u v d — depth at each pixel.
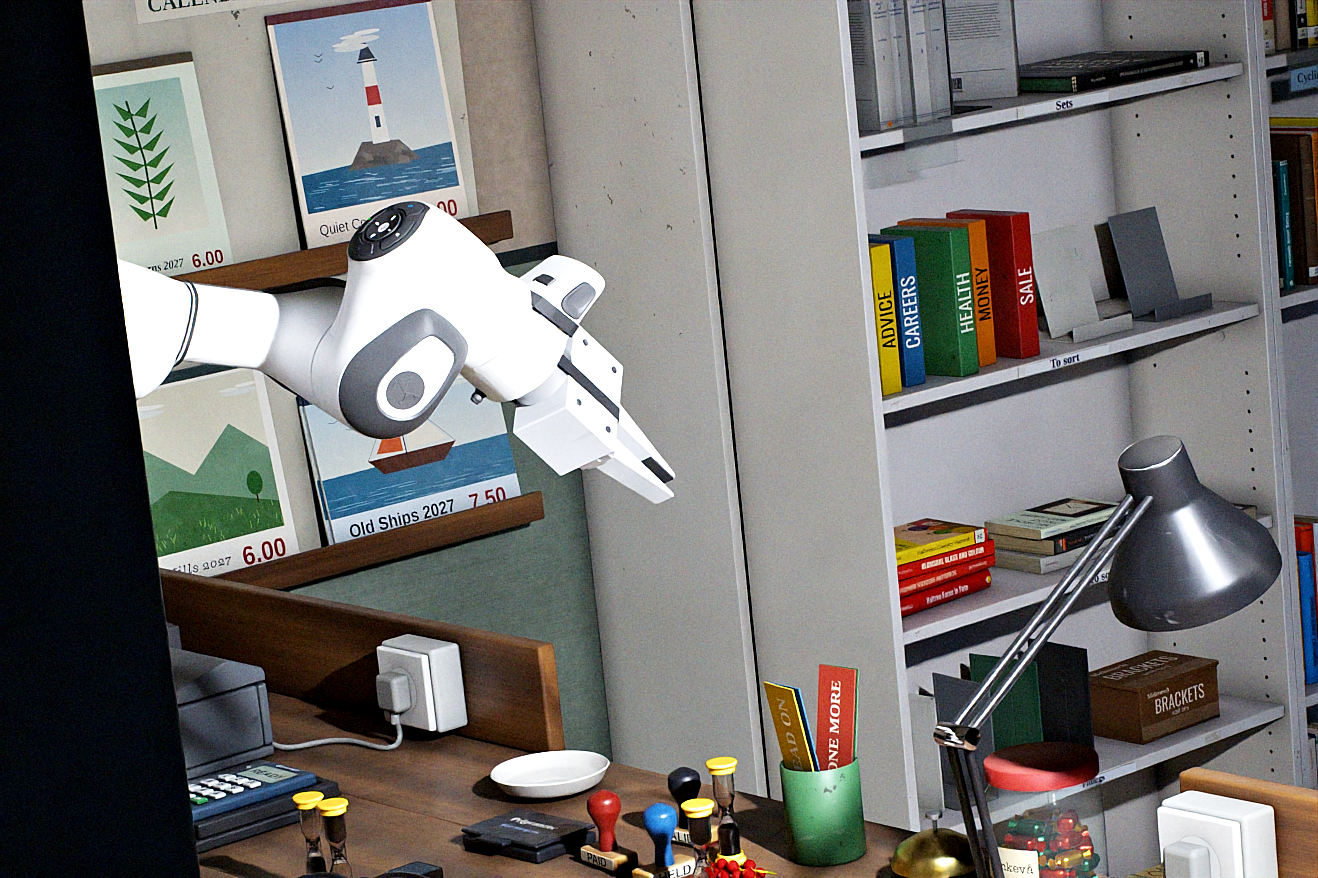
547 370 2.772
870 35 4.589
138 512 0.404
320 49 4.690
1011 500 5.175
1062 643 5.276
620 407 2.885
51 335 0.394
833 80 4.523
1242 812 2.876
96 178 0.396
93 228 0.396
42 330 0.394
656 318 4.870
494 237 4.825
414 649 3.732
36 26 0.389
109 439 0.401
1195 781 2.950
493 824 3.373
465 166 4.875
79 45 0.393
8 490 0.393
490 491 4.907
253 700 3.737
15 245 0.390
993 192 5.085
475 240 2.732
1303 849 2.874
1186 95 5.097
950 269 4.707
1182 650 5.344
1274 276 5.078
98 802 0.405
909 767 4.711
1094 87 4.853
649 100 4.780
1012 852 2.953
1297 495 5.585
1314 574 5.305
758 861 3.235
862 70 4.615
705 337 4.799
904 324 4.689
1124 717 5.094
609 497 5.040
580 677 5.118
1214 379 5.175
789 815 3.208
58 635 0.399
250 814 3.475
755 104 4.648
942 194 5.020
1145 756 5.025
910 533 4.854
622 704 5.123
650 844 3.321
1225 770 5.330
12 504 0.394
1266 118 5.031
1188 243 5.156
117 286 0.399
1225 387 5.162
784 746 3.207
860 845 3.211
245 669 3.727
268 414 4.685
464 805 3.514
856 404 4.625
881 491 4.625
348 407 2.705
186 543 4.602
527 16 4.931
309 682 3.978
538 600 5.053
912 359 4.705
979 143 5.056
